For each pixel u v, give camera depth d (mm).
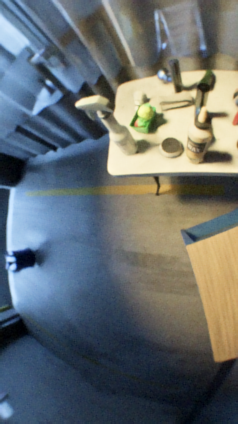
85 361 1271
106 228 1334
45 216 1708
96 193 1420
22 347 1418
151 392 874
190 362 835
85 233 1423
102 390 1000
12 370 887
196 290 967
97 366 1195
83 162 1540
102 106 268
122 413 651
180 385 789
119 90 561
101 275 1304
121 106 541
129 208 1266
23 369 994
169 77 405
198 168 403
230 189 955
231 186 954
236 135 358
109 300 1243
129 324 1134
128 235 1243
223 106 377
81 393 893
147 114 394
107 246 1310
